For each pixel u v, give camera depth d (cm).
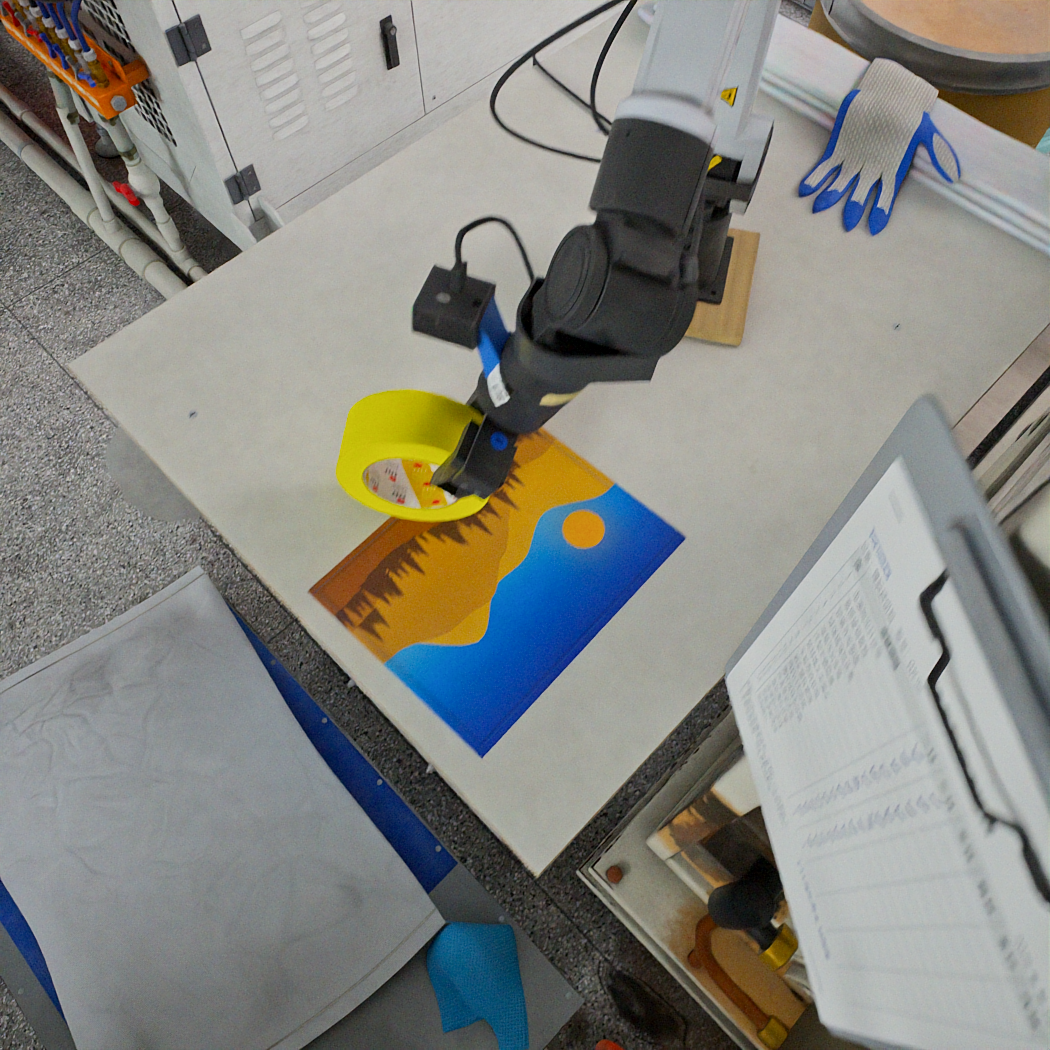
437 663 65.1
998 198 84.4
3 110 202.7
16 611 143.9
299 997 105.4
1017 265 84.1
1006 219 85.1
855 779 38.9
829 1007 46.9
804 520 71.0
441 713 63.4
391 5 148.9
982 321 80.8
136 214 180.5
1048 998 26.8
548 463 73.4
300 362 78.5
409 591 67.9
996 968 29.6
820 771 43.1
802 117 94.2
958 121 88.5
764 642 48.6
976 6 110.4
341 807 113.8
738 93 61.3
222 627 125.2
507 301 81.9
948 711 30.1
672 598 67.7
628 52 99.4
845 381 77.6
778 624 45.8
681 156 42.5
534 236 85.9
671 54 42.6
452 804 129.5
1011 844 27.5
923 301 82.0
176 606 128.4
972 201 86.6
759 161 65.8
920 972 35.4
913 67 109.1
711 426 75.3
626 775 61.4
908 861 34.9
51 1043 106.6
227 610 128.2
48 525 151.5
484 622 66.7
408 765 132.2
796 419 75.6
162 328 80.4
